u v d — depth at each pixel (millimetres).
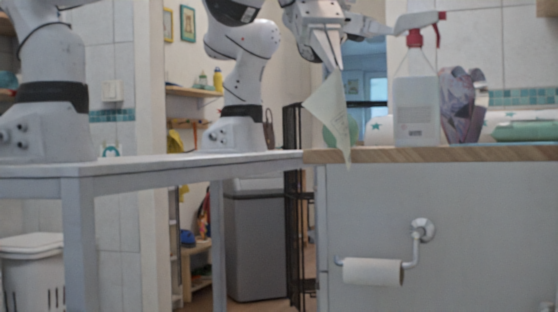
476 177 1113
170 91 3870
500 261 1105
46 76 1080
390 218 1171
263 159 1541
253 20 1155
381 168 1173
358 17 1599
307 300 3731
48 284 2235
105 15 2480
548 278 1077
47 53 1079
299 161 1800
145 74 2429
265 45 1829
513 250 1096
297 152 1779
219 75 4389
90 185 914
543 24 1913
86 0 1105
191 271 4094
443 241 1139
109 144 2496
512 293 1099
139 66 2437
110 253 2519
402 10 2069
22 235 2477
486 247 1112
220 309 2160
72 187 895
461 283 1130
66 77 1093
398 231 1167
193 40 4332
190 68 4332
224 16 1125
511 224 1095
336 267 1213
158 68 2474
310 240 5818
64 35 1093
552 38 1906
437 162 1138
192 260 4335
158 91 2473
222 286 2161
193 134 4365
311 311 3483
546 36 1912
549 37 1909
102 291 2542
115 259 2512
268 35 1824
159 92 2480
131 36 2440
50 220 2621
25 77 1093
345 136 905
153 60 2441
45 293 2222
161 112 2493
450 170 1129
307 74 6540
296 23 1038
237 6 1114
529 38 1930
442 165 1133
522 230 1089
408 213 1159
